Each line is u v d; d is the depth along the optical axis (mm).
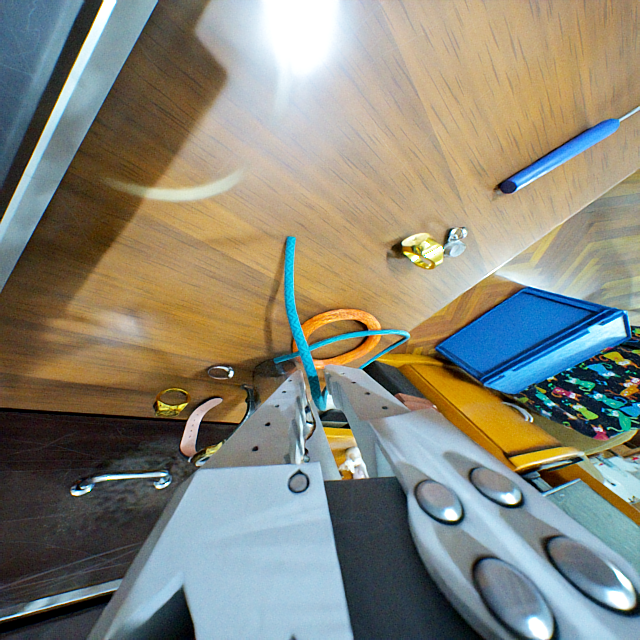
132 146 78
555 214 139
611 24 83
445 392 955
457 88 87
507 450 717
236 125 80
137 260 104
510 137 103
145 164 82
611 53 89
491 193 120
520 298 1004
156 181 86
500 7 75
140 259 104
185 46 66
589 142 103
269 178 93
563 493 859
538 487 861
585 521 756
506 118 97
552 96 95
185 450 167
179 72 69
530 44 82
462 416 825
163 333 136
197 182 89
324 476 272
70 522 164
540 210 134
